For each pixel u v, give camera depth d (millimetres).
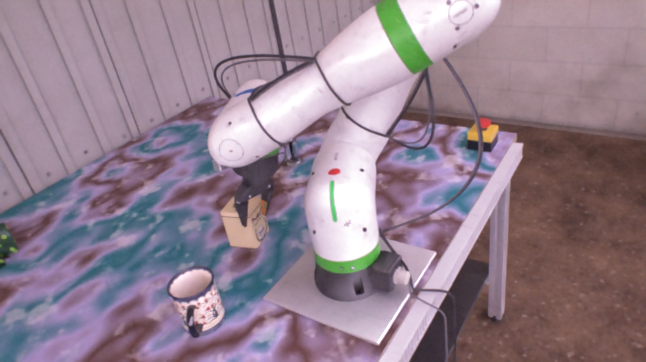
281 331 940
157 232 1297
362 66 736
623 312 1767
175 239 1257
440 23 686
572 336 1715
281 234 1206
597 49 2678
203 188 1461
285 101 799
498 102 3154
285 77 785
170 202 1420
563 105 2931
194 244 1226
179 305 918
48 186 1695
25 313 1099
